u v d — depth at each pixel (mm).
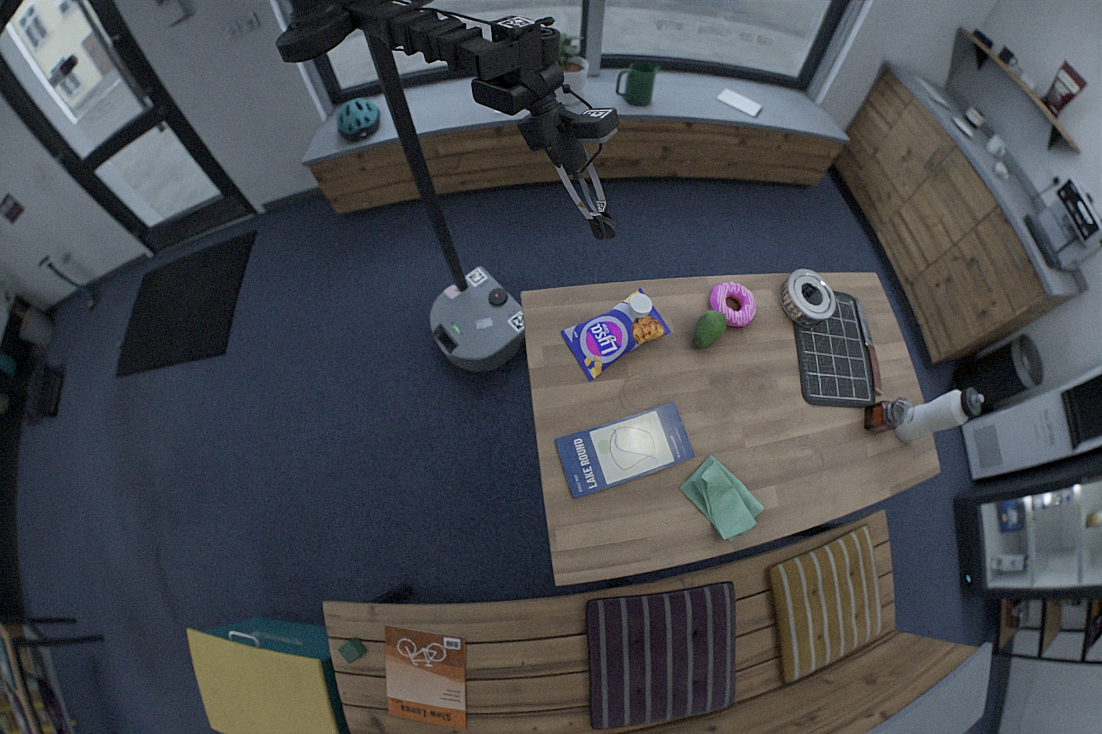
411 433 1424
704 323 727
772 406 723
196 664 668
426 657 773
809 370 748
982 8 623
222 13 717
